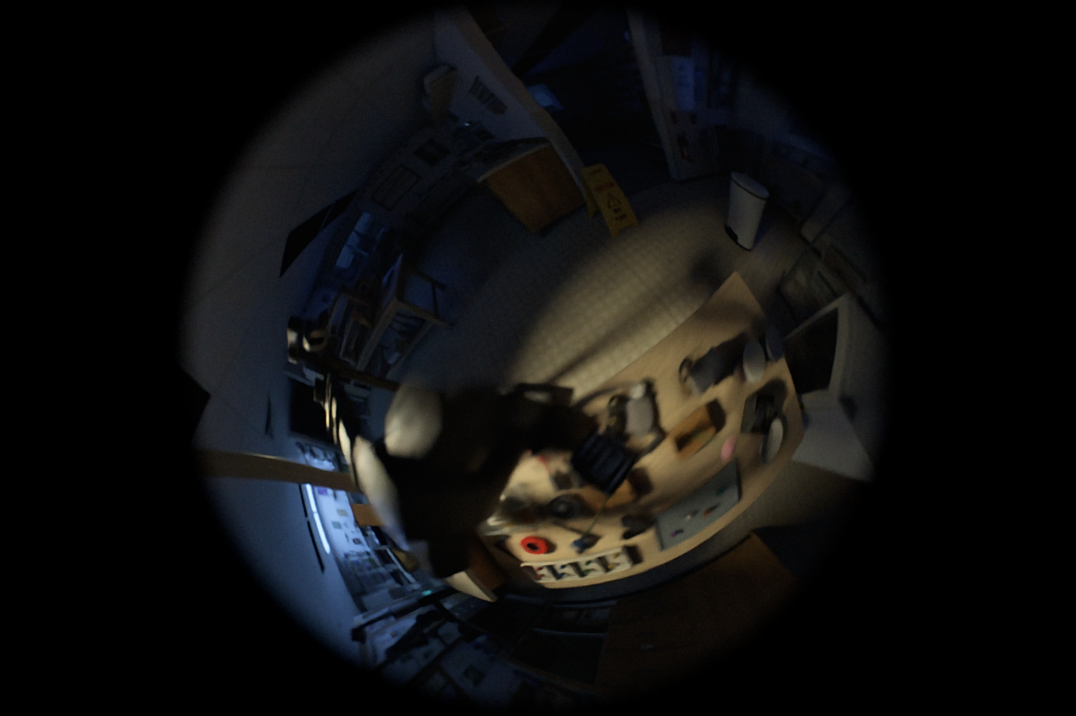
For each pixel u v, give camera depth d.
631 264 1.267
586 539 0.174
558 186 1.259
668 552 0.208
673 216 1.156
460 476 0.083
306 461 1.677
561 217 1.681
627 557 0.257
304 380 1.393
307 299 1.708
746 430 0.214
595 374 1.216
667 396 0.387
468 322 1.822
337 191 0.574
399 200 2.340
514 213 1.384
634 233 1.304
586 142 2.156
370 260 3.040
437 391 0.084
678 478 0.312
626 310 1.218
